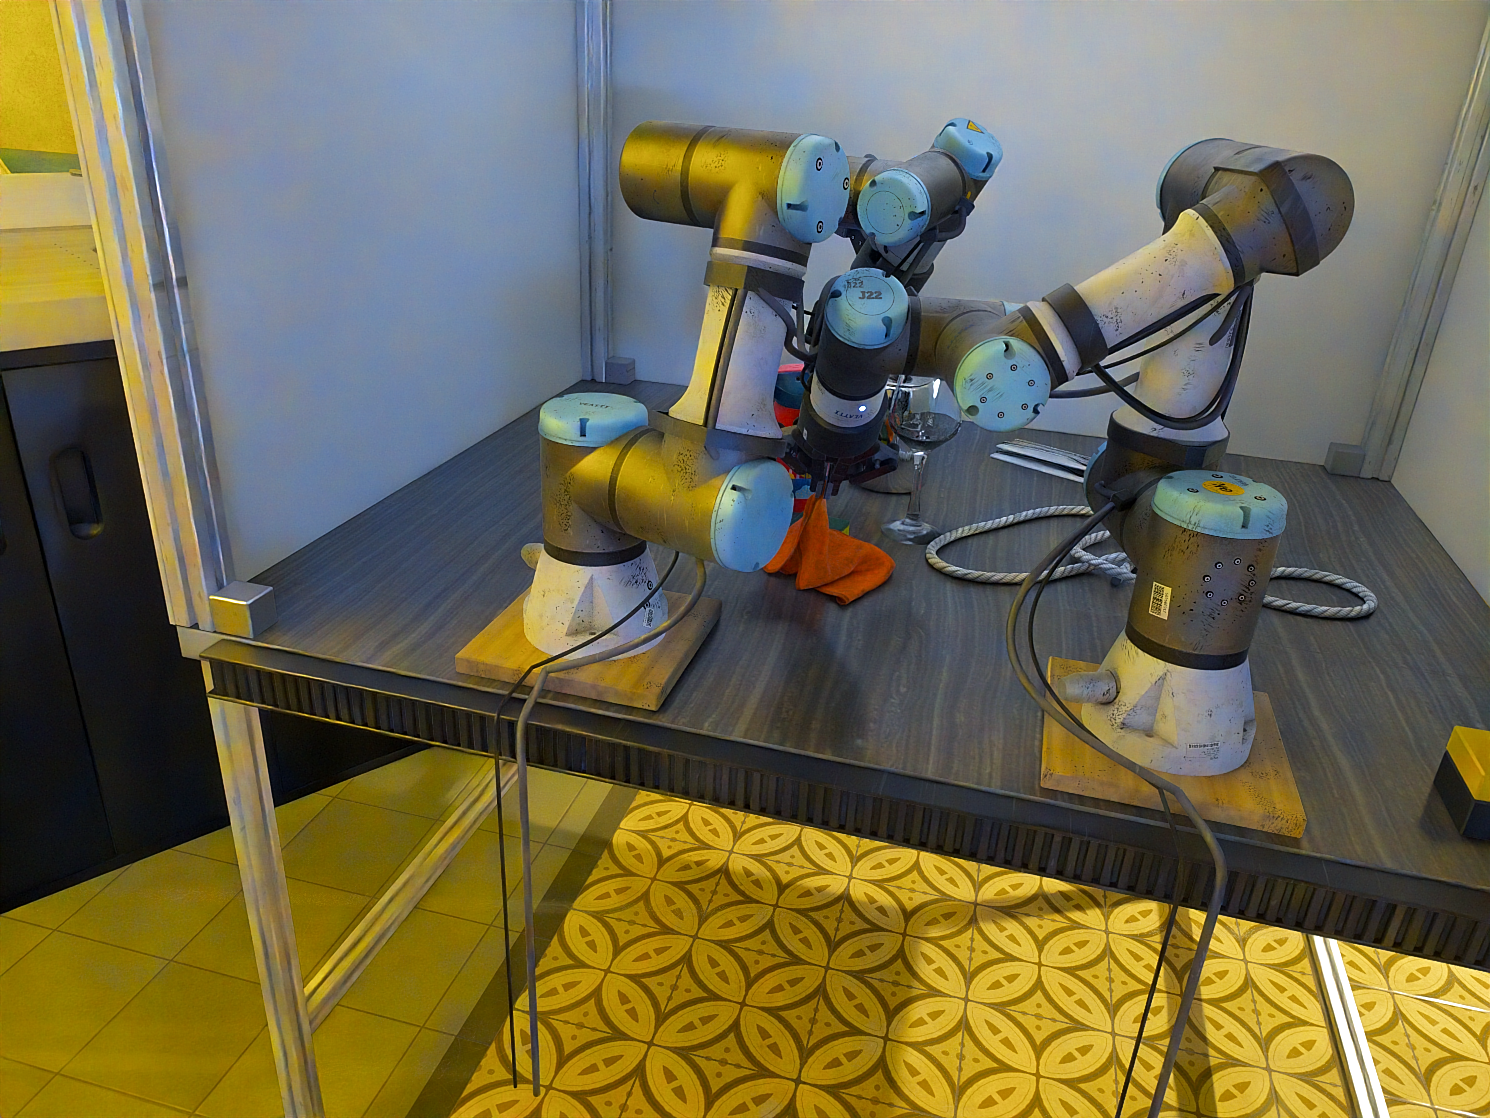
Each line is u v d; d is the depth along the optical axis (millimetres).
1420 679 998
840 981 1583
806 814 834
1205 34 1394
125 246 842
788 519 860
